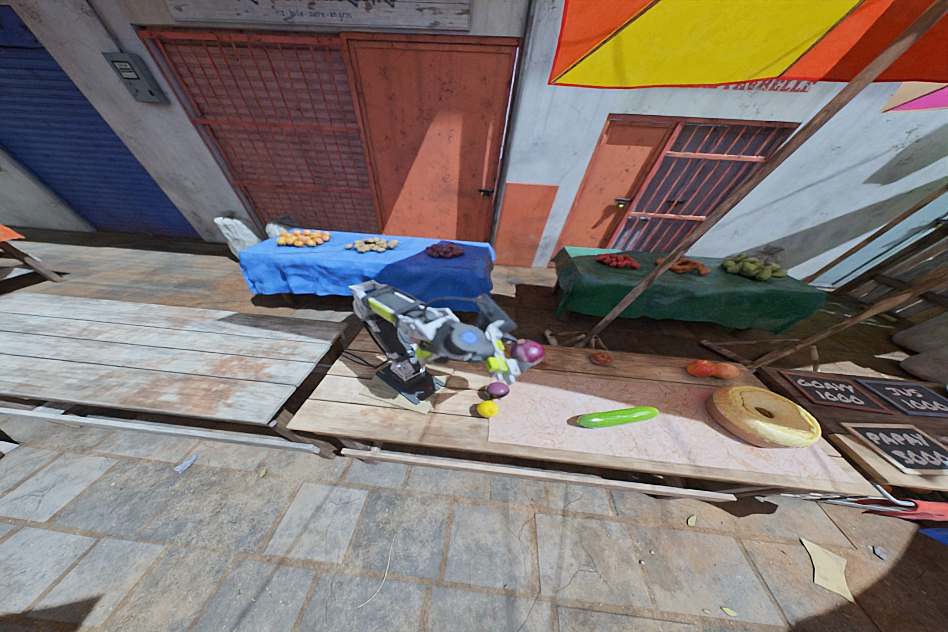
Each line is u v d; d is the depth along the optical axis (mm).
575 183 2506
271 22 1861
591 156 2326
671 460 680
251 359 876
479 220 2952
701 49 1055
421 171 2605
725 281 1889
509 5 1706
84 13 1941
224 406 724
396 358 692
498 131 2281
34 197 3283
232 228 2647
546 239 3004
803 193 2374
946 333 2034
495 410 713
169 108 2366
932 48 942
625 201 2599
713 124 2142
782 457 701
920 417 826
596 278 1880
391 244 2021
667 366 981
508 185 2574
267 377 816
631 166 2377
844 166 2188
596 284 1891
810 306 1859
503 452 682
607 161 2366
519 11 1721
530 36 1752
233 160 2803
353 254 1942
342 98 2279
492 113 2187
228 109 2432
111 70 2192
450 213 2922
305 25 1872
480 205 2815
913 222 2560
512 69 1961
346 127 2348
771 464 684
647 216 2691
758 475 661
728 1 899
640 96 1982
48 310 1047
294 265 1893
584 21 968
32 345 883
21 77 2368
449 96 2130
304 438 987
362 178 2801
